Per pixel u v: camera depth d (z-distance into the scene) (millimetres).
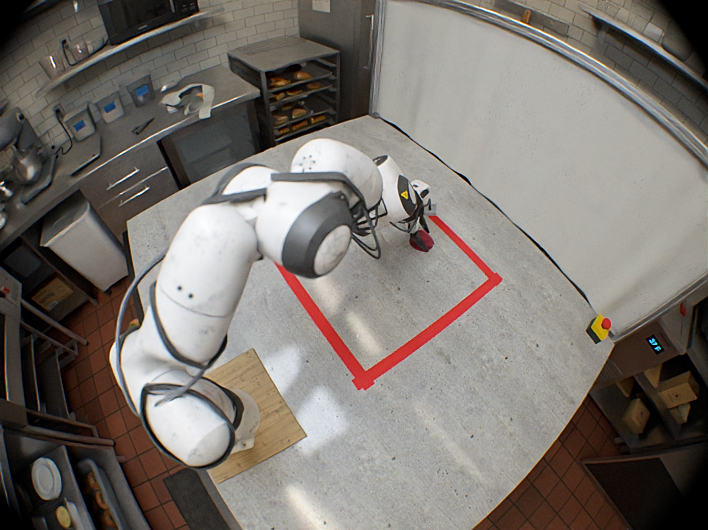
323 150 386
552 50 549
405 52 1026
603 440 1159
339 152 390
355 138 1289
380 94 1306
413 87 1116
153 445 1184
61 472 641
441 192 1107
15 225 853
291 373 739
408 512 544
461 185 1136
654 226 531
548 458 1162
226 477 566
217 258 293
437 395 709
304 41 1546
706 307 604
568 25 879
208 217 293
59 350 1149
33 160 865
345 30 1398
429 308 845
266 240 349
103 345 1460
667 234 494
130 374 329
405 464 614
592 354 745
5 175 961
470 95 901
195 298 293
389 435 656
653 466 627
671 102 654
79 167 1001
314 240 326
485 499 547
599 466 958
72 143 1213
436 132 1158
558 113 658
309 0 1434
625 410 1117
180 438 300
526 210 956
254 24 1534
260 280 885
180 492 1062
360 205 450
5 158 938
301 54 1419
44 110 990
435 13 780
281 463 611
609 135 550
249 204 349
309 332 802
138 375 329
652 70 655
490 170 1014
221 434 334
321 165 386
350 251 947
